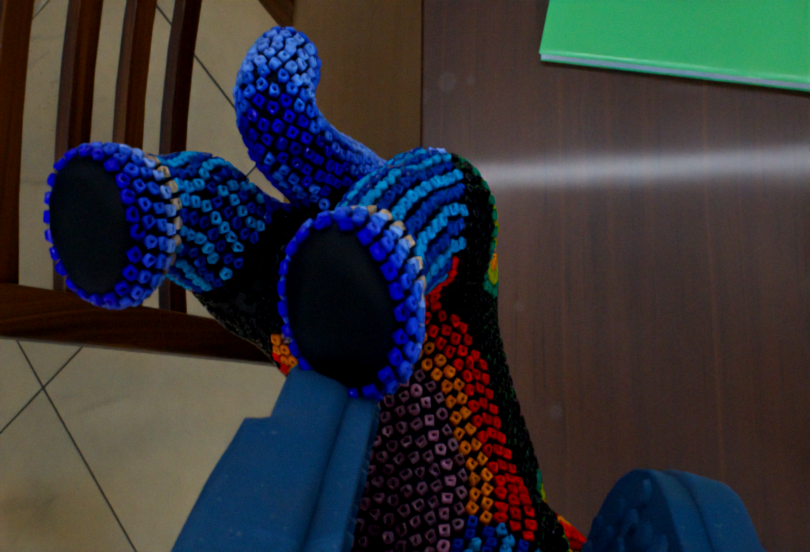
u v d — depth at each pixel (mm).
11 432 1408
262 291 117
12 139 529
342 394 80
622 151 418
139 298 99
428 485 105
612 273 410
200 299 120
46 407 1394
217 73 1396
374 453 108
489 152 440
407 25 789
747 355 385
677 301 398
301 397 78
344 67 803
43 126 1494
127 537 1309
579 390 406
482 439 111
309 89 113
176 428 1311
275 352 119
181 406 1314
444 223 98
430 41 461
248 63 112
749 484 376
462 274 112
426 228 95
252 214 115
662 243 405
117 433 1343
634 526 85
